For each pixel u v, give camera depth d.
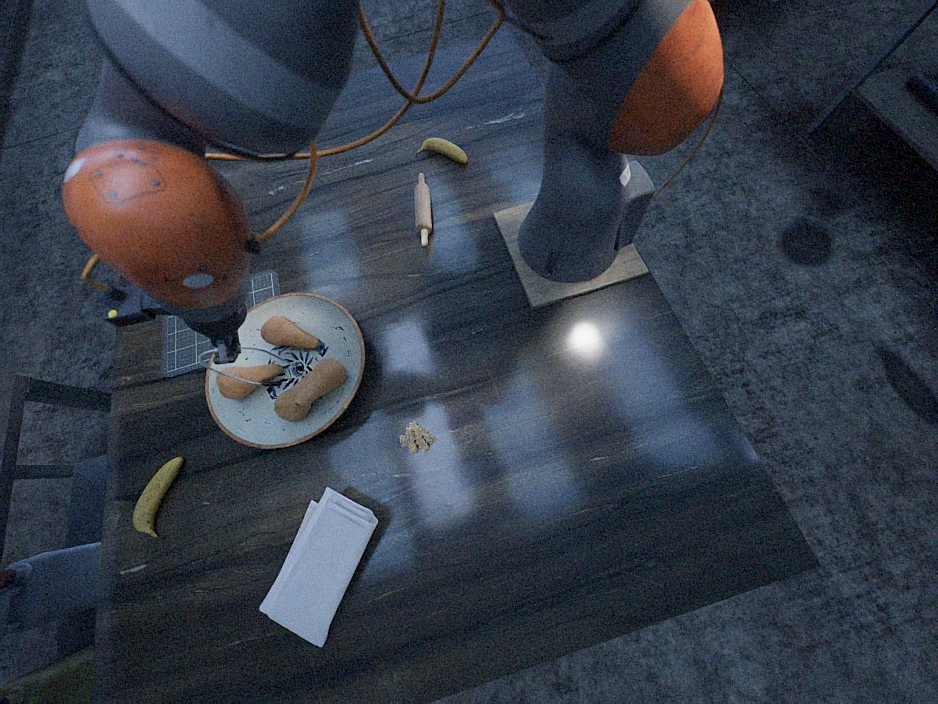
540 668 1.165
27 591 0.924
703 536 0.596
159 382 0.767
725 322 1.533
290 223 0.896
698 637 1.164
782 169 1.792
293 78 0.210
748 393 1.422
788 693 1.100
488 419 0.690
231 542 0.645
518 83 1.017
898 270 1.560
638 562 0.590
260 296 0.823
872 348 1.450
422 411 0.704
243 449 0.703
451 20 2.416
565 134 0.527
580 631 0.563
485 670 0.554
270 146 0.245
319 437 0.701
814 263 1.600
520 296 0.778
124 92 0.271
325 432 0.703
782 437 1.357
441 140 0.908
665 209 1.758
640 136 0.424
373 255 0.844
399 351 0.753
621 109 0.387
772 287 1.574
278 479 0.678
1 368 0.677
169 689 0.575
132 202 0.246
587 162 0.564
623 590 0.578
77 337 1.738
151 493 0.651
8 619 0.904
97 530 1.175
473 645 0.567
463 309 0.777
